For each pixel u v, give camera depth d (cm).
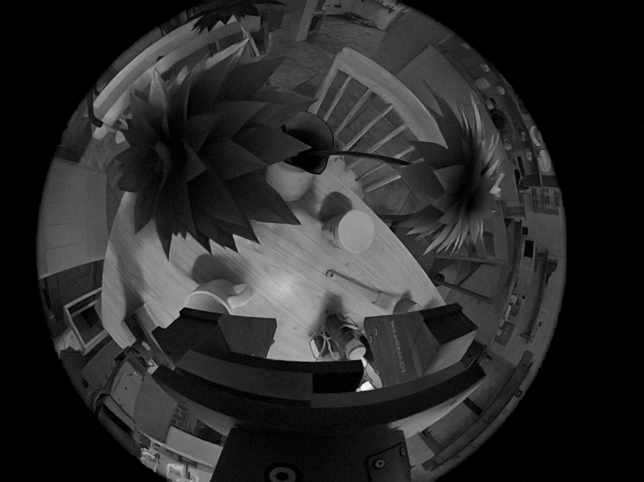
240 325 7.5
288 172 18.0
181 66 51.2
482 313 87.2
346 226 22.8
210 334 5.0
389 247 34.6
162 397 68.9
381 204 115.9
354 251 23.5
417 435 65.8
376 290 35.5
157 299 27.0
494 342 70.2
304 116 14.5
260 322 10.3
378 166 48.4
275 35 58.4
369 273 34.5
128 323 23.4
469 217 5.2
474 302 103.4
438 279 109.6
